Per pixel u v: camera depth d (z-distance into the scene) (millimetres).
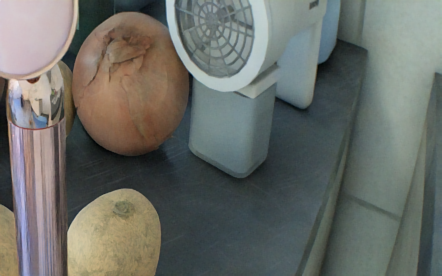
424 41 465
